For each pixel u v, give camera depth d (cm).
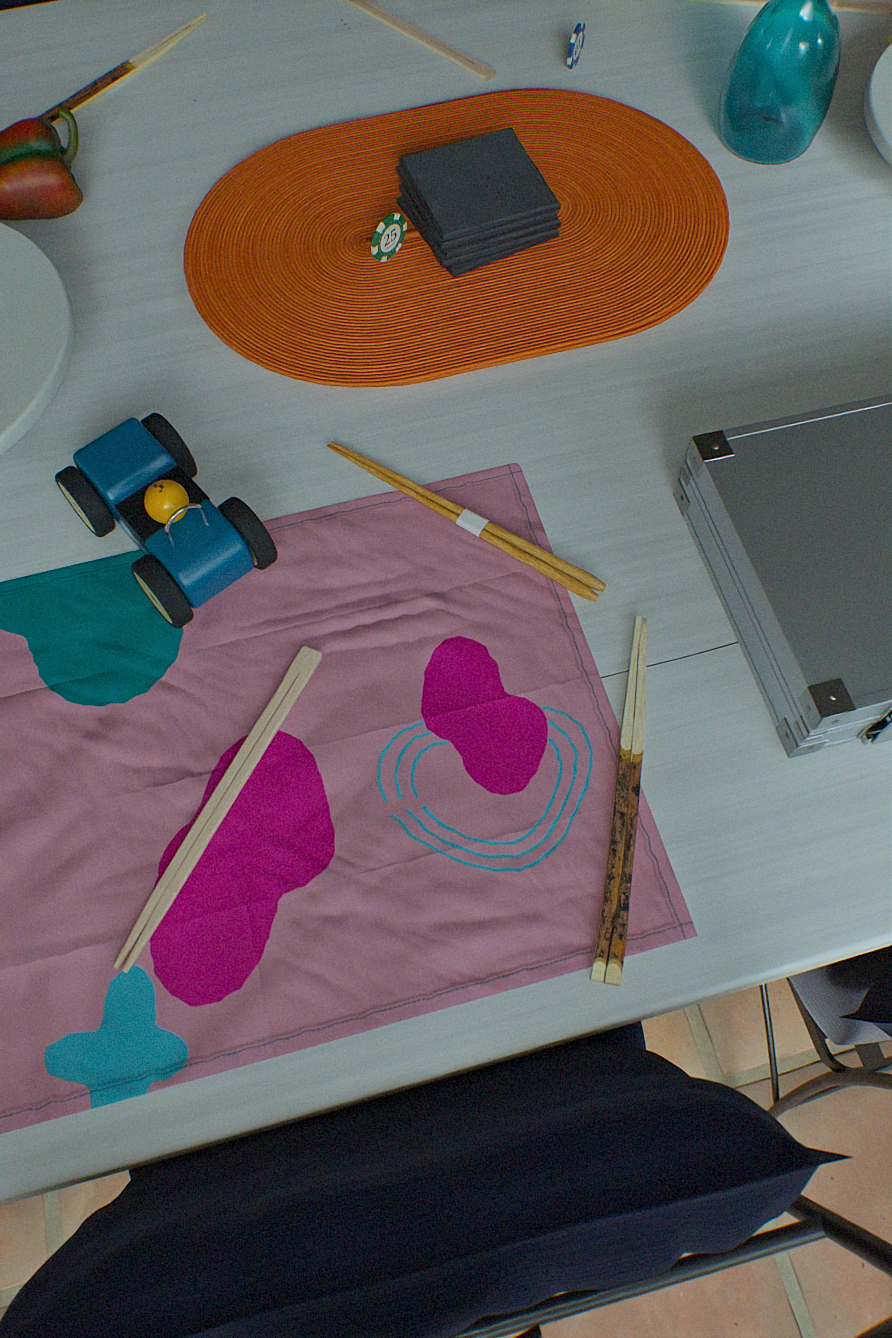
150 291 82.0
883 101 82.2
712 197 84.4
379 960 59.0
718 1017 130.5
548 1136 52.5
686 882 60.9
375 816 62.7
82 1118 55.5
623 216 83.5
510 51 95.0
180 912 60.3
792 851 61.6
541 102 89.8
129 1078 56.3
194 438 75.5
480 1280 49.1
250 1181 56.1
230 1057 56.7
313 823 62.6
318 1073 56.4
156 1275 48.8
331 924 59.9
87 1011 57.9
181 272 82.9
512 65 94.0
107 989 58.4
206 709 66.0
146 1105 55.8
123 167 88.5
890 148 80.1
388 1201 50.4
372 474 74.0
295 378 76.6
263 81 93.4
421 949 59.2
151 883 61.1
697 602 69.1
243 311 79.3
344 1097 56.0
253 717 65.7
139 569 64.6
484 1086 71.7
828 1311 116.2
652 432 75.4
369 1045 57.0
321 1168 56.0
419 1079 56.5
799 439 67.0
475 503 72.7
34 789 63.7
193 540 65.3
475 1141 53.7
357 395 77.1
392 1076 56.3
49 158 80.0
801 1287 117.3
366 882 61.0
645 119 88.7
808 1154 49.9
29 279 74.3
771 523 64.1
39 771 64.2
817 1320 115.8
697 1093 53.1
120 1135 55.1
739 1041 129.2
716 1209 49.6
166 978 58.6
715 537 67.2
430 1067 56.5
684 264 81.0
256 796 63.4
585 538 71.4
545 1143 52.2
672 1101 52.7
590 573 69.1
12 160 79.6
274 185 85.5
